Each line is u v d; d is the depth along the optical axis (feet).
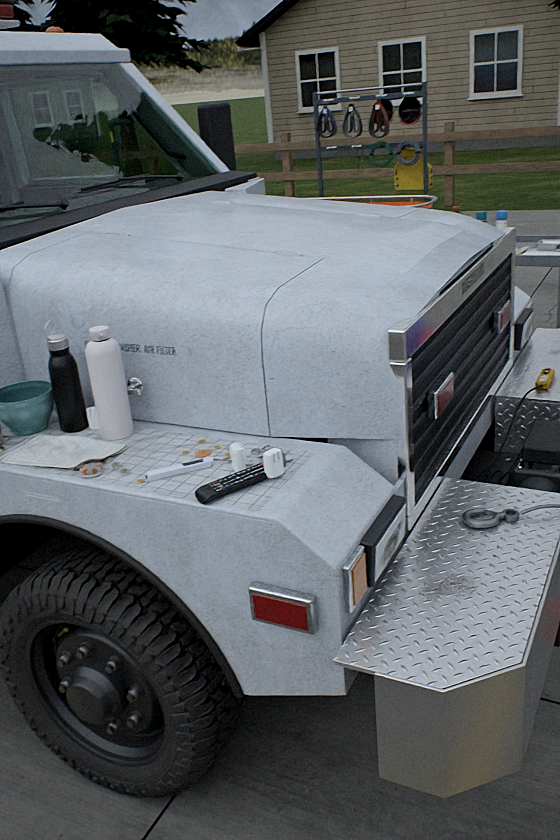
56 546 11.271
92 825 6.836
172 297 6.191
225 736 6.601
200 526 5.314
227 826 6.708
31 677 7.108
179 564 5.550
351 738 7.488
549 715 7.538
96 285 6.501
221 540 5.274
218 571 5.399
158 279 6.376
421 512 6.547
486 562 5.696
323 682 5.345
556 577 5.738
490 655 4.787
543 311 19.917
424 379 6.272
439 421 6.814
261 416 6.104
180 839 6.630
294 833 6.587
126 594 6.266
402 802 6.777
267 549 5.116
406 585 5.522
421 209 8.944
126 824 6.815
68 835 6.763
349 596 5.062
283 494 5.272
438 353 6.557
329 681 5.315
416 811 6.681
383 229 7.640
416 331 5.785
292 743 7.495
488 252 7.687
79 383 6.516
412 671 4.717
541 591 5.325
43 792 7.214
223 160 12.391
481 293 7.666
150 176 9.882
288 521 5.011
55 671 7.263
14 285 6.845
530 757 7.099
